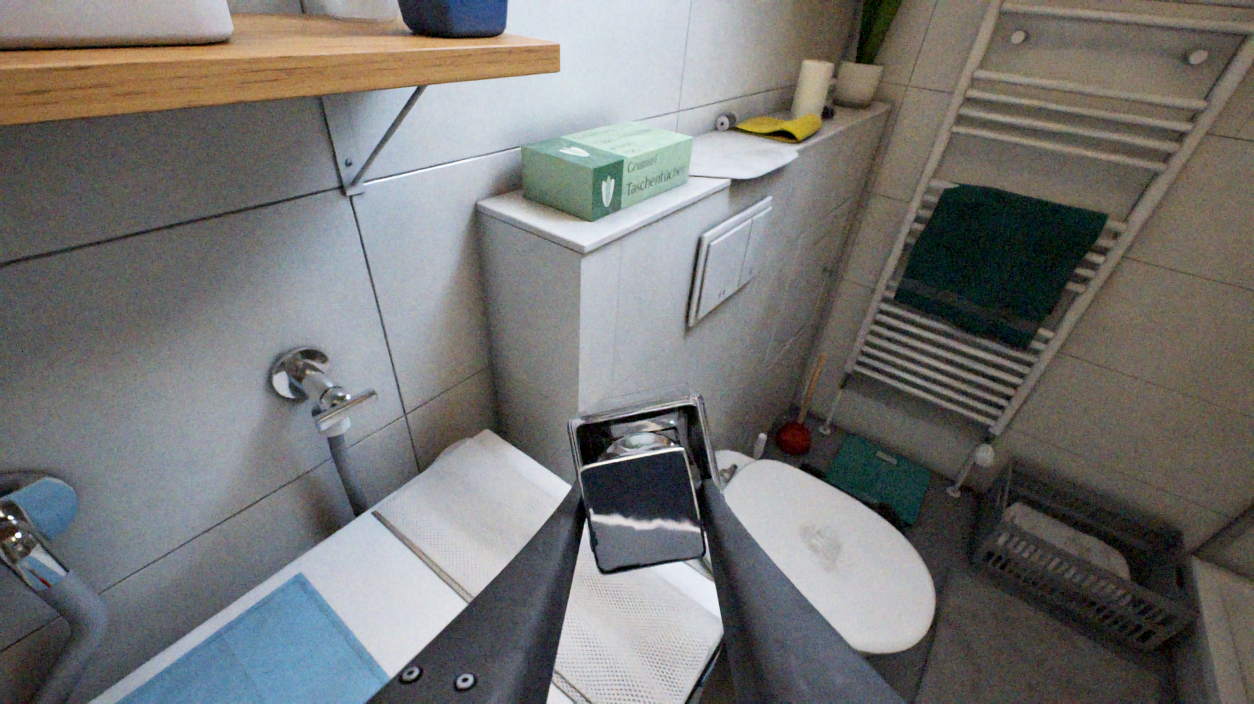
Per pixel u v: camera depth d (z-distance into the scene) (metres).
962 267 1.450
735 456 1.318
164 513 0.477
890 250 1.640
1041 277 1.343
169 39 0.238
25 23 0.203
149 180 0.377
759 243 0.945
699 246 0.788
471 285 0.672
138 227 0.383
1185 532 1.499
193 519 0.501
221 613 0.502
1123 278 1.333
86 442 0.409
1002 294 1.412
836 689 0.079
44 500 0.397
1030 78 1.208
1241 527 1.403
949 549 1.621
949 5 1.301
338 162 0.476
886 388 1.853
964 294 1.469
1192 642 1.353
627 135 0.684
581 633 0.508
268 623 0.497
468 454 0.660
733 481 1.191
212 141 0.398
